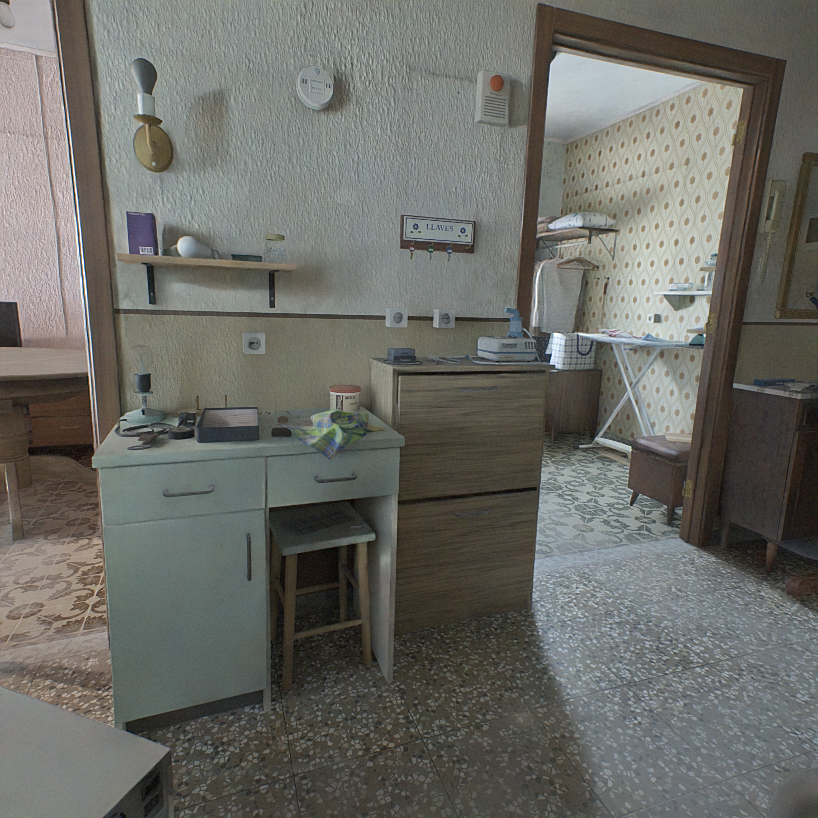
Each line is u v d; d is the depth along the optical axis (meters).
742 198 2.328
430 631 1.864
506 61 1.836
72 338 3.876
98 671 1.639
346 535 1.579
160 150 1.517
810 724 1.534
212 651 1.384
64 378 2.508
